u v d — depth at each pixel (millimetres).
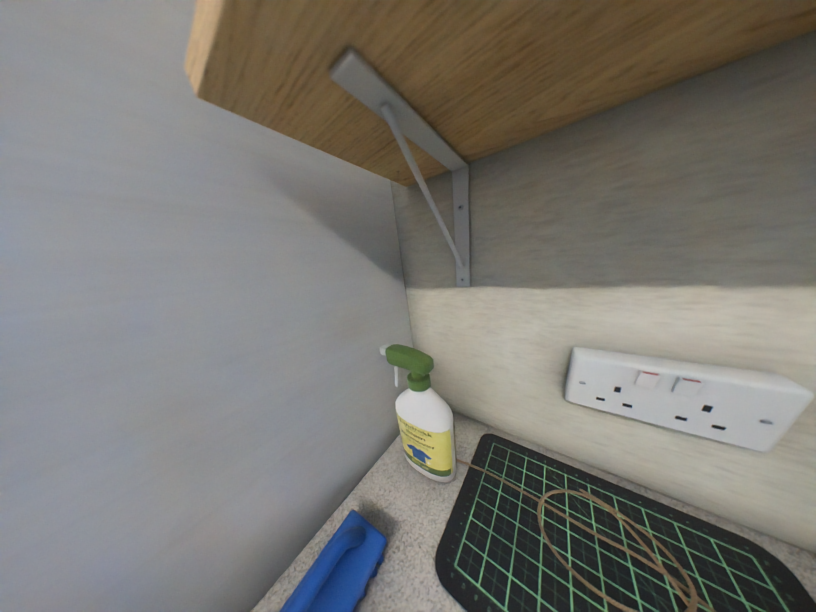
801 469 187
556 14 100
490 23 101
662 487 258
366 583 194
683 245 179
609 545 217
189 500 167
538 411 319
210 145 154
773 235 153
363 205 280
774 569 192
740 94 141
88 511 128
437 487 290
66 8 106
